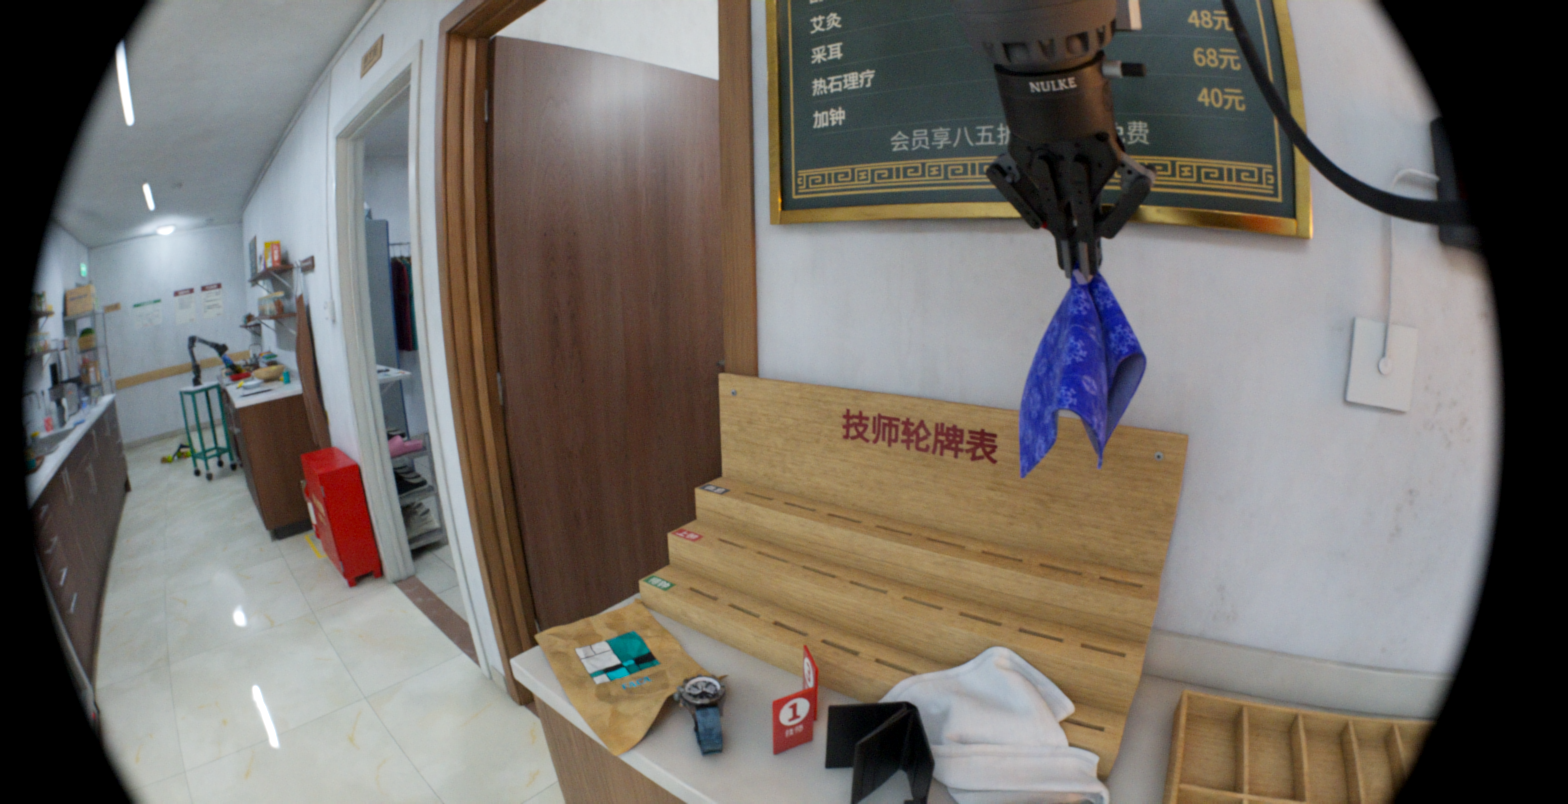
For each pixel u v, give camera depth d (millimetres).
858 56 669
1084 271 408
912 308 718
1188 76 452
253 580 2347
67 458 1619
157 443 4781
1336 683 435
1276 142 413
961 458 688
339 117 1972
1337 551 446
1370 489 414
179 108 1814
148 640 1644
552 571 1778
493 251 1507
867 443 763
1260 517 504
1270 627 504
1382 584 407
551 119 1537
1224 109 439
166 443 4786
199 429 3605
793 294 818
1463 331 311
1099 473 590
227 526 2921
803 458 829
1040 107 312
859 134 695
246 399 2621
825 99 711
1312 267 426
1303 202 405
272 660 1782
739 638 711
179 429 5137
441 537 2908
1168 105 475
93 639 1441
